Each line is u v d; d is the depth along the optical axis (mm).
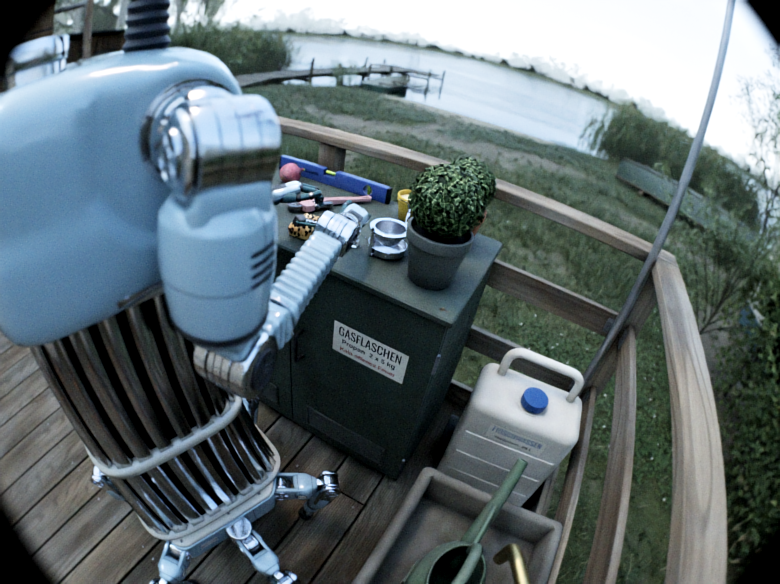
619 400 893
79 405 419
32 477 865
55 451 992
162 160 308
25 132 218
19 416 1024
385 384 1035
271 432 1351
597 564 530
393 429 1113
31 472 878
